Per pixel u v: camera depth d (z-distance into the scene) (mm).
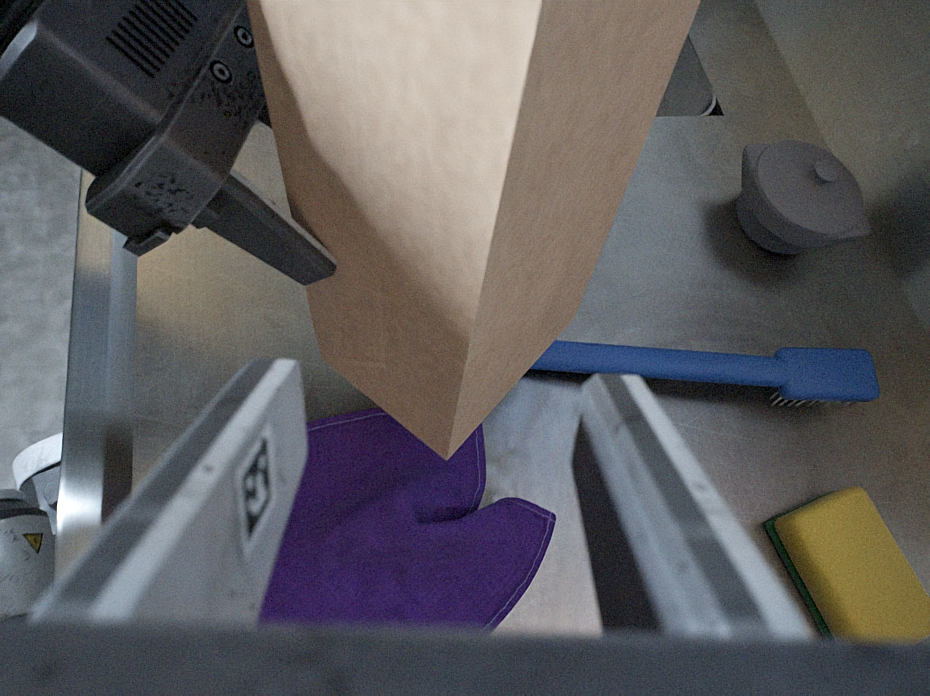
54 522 956
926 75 517
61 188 1426
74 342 392
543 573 397
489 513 381
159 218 196
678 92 681
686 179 566
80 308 402
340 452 404
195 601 60
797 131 622
